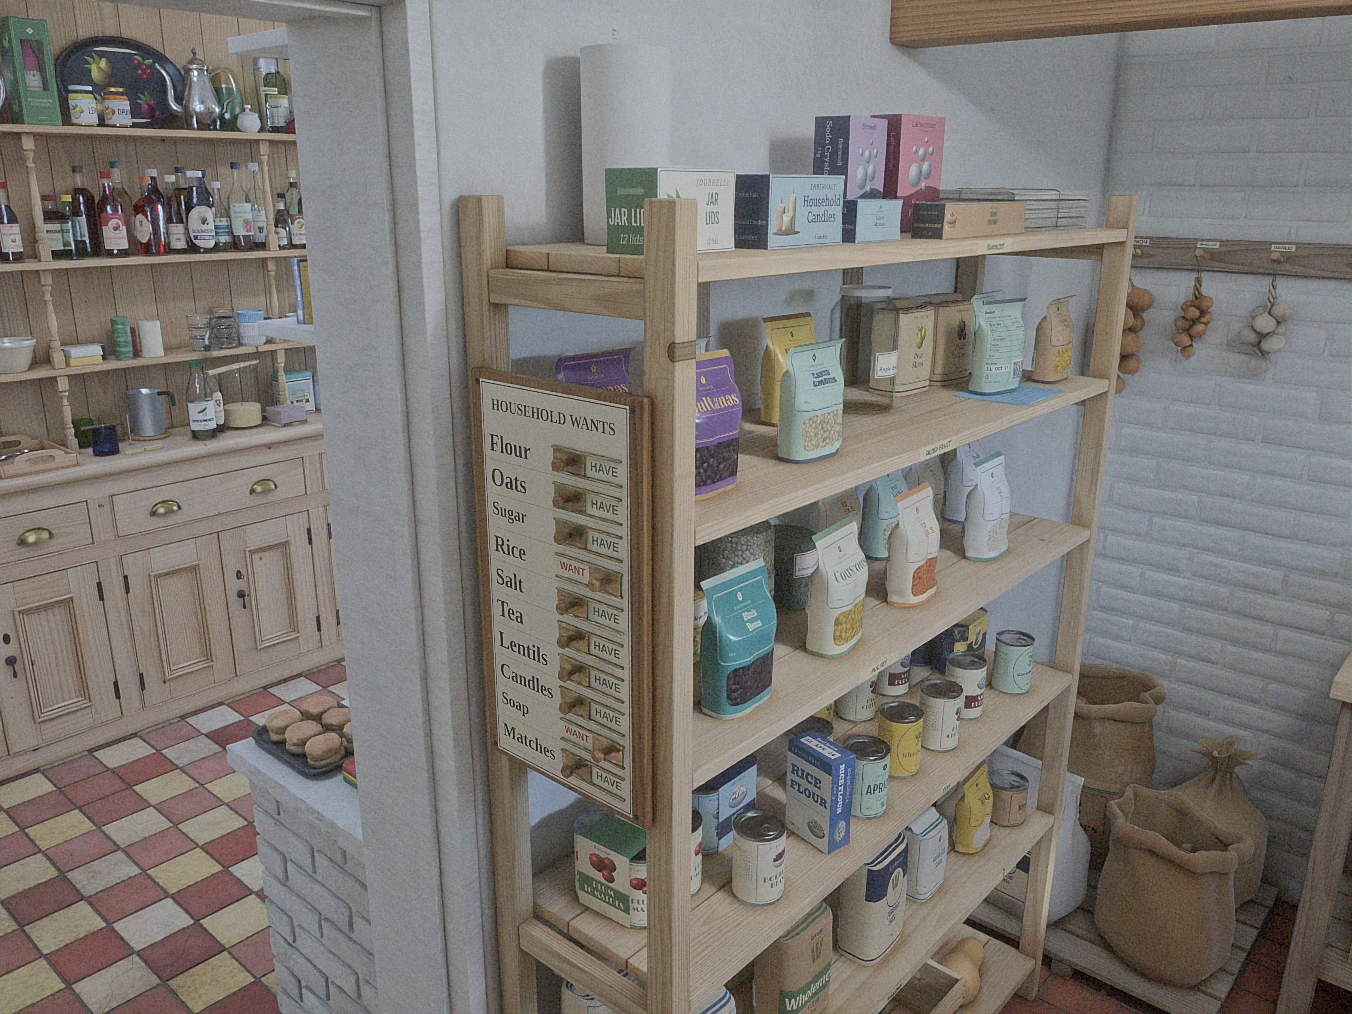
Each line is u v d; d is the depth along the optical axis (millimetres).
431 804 1445
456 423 1292
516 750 1350
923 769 1840
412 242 1212
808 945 1651
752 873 1474
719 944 1413
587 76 1255
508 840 1442
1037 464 2726
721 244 1203
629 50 1225
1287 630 2643
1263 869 2810
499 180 1267
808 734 1644
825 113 1736
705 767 1240
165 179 3528
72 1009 2404
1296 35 2357
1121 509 2854
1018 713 2037
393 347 1261
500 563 1286
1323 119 2361
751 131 1603
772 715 1360
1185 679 2836
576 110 1336
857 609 1545
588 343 1432
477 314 1241
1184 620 2806
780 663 1507
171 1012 2399
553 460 1145
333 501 1455
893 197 1670
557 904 1490
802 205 1276
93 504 3369
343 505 1440
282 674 4011
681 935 1267
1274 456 2575
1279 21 2372
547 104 1299
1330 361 2455
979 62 2090
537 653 1277
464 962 1495
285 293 4052
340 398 1386
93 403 3603
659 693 1176
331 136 1272
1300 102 2380
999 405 1776
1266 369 2476
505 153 1266
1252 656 2710
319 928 1985
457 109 1203
